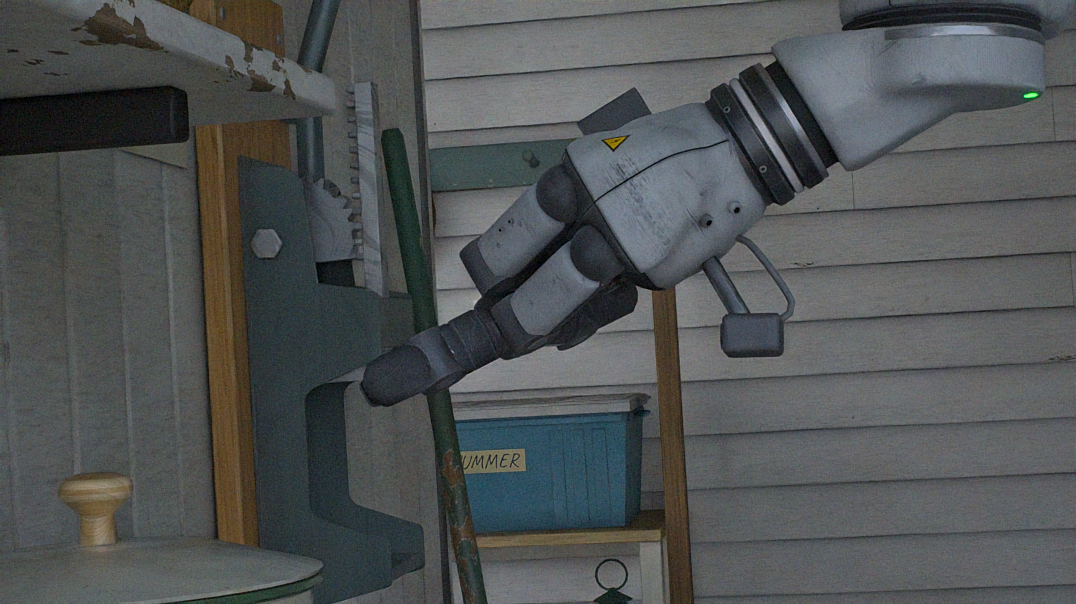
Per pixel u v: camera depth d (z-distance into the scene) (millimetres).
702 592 4145
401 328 1517
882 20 867
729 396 4150
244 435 1451
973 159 4074
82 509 883
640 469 4077
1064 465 4028
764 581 4127
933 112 878
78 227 1225
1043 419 4048
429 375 953
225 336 1437
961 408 4065
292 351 1463
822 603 4115
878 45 864
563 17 4205
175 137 922
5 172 1126
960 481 4073
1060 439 4038
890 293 4093
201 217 1442
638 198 858
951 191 4072
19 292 1135
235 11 1490
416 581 2042
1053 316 4045
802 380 4128
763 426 4128
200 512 1413
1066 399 4032
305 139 1581
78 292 1218
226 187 1444
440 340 958
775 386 4136
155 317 1348
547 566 4209
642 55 4178
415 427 2081
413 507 2048
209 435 1441
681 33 4171
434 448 2160
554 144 4182
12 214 1132
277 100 1004
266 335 1467
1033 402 4043
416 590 2040
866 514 4096
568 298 884
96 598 804
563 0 4209
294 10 1726
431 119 4252
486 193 4239
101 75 882
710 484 4144
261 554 888
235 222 1460
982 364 4055
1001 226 4060
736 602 4145
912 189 4087
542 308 895
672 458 3785
